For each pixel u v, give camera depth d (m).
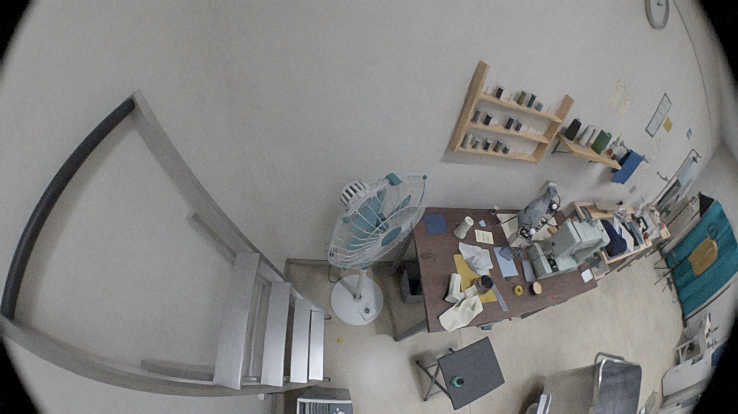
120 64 0.196
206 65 0.477
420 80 0.656
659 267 1.664
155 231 0.358
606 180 1.024
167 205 0.402
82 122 0.149
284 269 1.508
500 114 0.739
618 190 1.116
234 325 0.475
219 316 0.603
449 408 1.007
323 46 0.565
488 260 0.938
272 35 0.521
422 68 0.625
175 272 0.417
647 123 0.620
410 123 0.782
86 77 0.131
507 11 0.450
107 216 0.224
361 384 1.117
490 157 0.905
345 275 1.612
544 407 0.739
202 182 0.552
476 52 0.570
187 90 0.423
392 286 1.585
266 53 0.561
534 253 0.921
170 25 0.287
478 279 0.814
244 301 0.524
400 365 1.213
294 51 0.568
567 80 0.586
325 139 0.824
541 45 0.510
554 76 0.587
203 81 0.483
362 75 0.643
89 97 0.151
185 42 0.360
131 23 0.180
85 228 0.171
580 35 0.435
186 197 0.478
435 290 0.838
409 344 1.310
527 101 0.685
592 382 0.538
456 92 0.684
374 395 1.073
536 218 0.898
